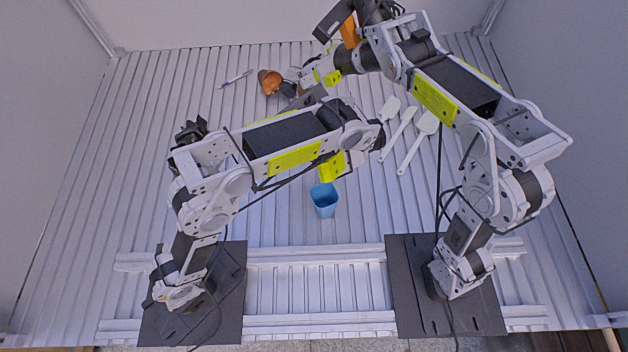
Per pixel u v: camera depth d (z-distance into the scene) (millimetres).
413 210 840
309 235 821
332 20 527
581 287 737
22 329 752
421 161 922
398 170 891
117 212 878
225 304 707
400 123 990
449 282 585
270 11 1068
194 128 955
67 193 915
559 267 755
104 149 984
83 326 748
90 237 847
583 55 741
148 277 580
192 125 983
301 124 459
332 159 518
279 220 845
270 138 434
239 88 1079
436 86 411
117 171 943
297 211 854
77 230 858
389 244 754
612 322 665
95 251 828
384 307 731
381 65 498
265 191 888
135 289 777
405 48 461
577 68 760
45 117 886
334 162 531
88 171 948
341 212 847
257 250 768
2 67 768
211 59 1154
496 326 660
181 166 386
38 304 770
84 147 991
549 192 371
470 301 677
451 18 1110
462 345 1455
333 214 858
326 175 521
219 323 649
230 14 1073
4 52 775
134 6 1037
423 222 823
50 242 846
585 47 734
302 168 931
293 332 679
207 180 377
